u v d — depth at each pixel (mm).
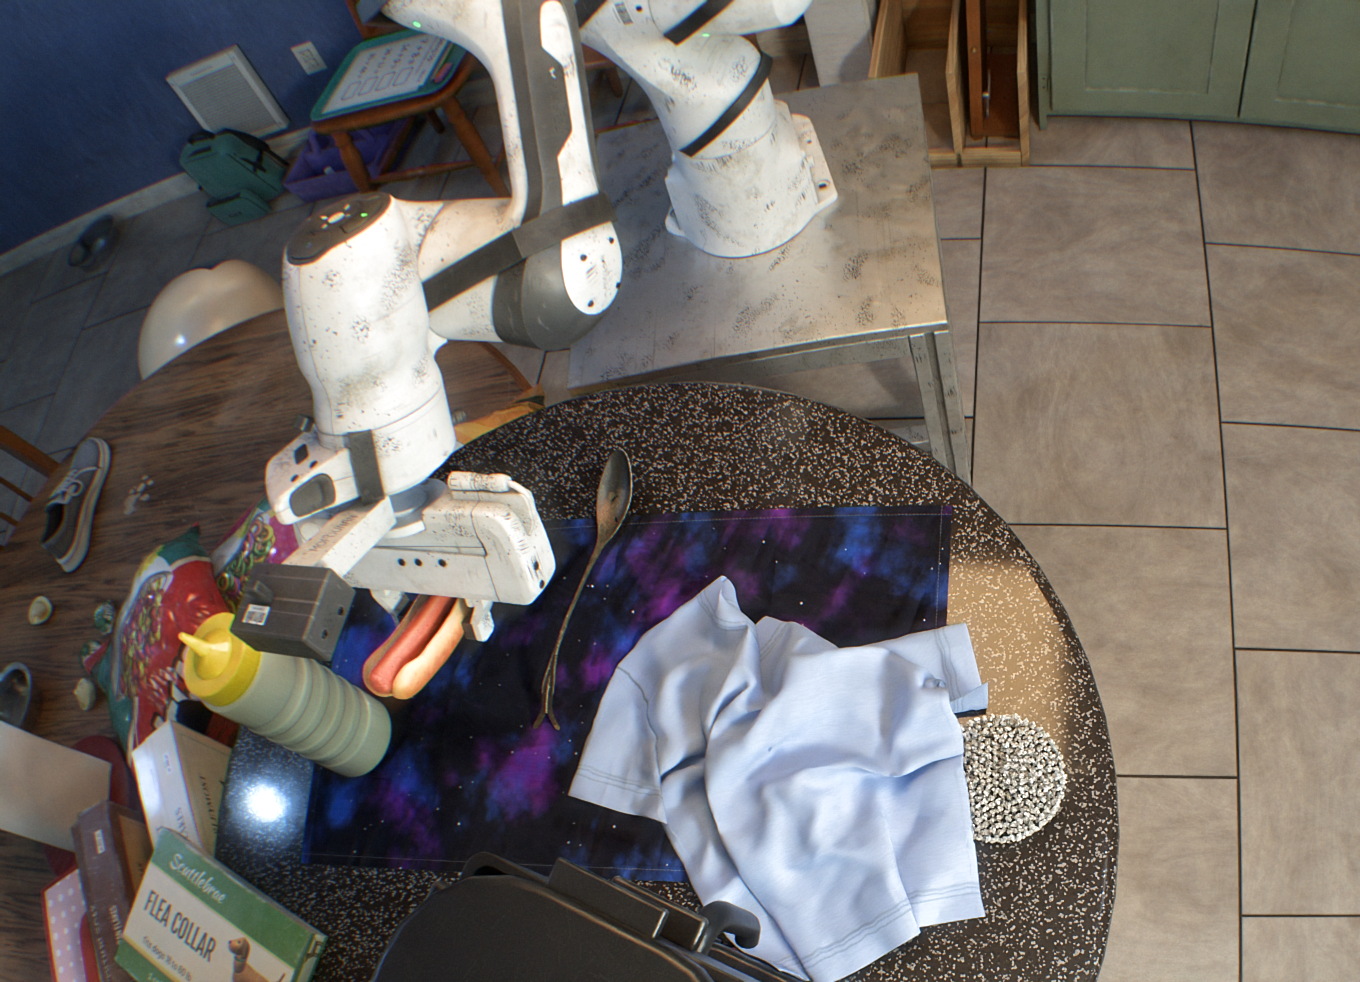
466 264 570
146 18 1776
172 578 1095
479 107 2432
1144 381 2090
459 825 826
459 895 484
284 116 2295
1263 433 2052
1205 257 2163
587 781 824
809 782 790
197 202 2474
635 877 810
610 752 830
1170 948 1836
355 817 832
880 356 1091
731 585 855
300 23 1990
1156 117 2263
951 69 1962
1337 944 1823
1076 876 796
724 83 867
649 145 1135
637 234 1099
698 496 883
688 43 846
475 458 908
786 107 1055
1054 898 793
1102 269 2162
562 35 519
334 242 500
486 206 582
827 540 866
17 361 2406
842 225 1083
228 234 2411
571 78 539
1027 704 827
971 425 2081
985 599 849
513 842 821
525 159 540
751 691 795
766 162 983
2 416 2350
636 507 884
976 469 2058
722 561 866
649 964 473
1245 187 2208
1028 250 2182
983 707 820
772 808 786
